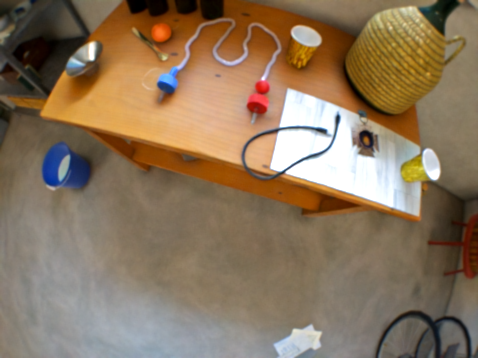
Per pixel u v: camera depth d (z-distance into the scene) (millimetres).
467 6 175
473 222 849
